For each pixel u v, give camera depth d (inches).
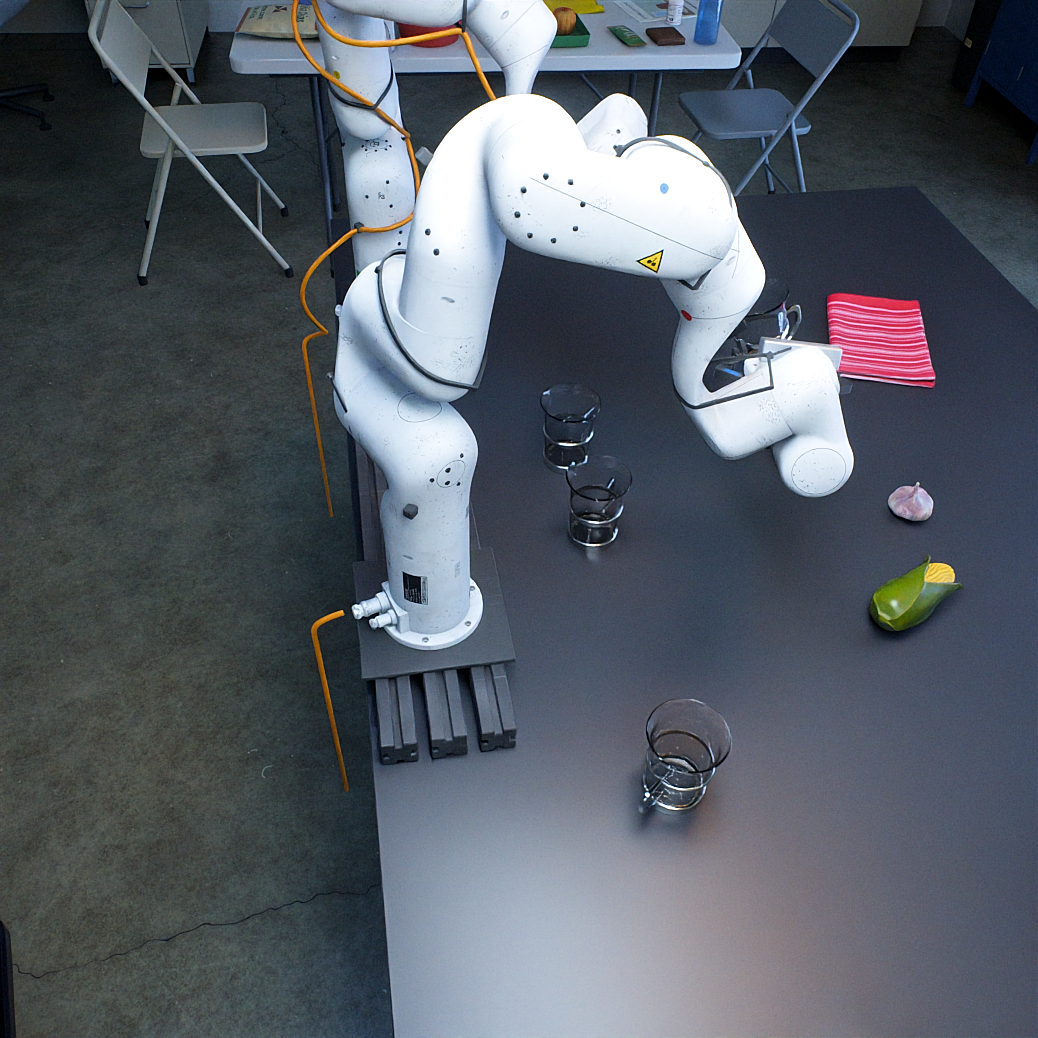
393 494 36.44
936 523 52.19
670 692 43.82
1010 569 49.96
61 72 171.51
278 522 94.81
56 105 161.63
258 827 72.25
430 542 38.40
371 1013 63.34
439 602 41.38
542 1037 33.42
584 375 60.55
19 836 71.11
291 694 80.70
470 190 30.50
